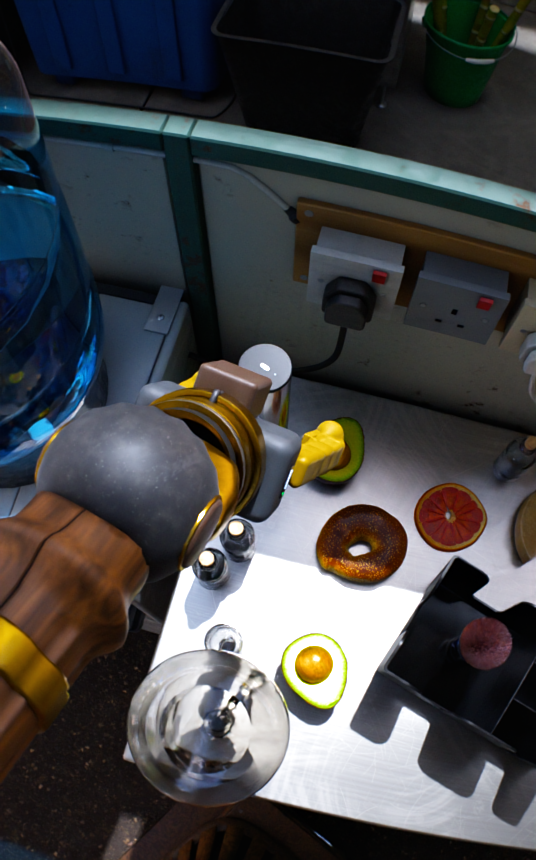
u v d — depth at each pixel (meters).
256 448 0.344
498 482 0.873
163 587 1.094
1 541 0.221
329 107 1.884
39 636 0.207
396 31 1.693
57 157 0.642
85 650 0.222
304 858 1.259
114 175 0.650
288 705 0.777
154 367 0.790
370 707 0.775
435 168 0.555
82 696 1.567
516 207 0.542
